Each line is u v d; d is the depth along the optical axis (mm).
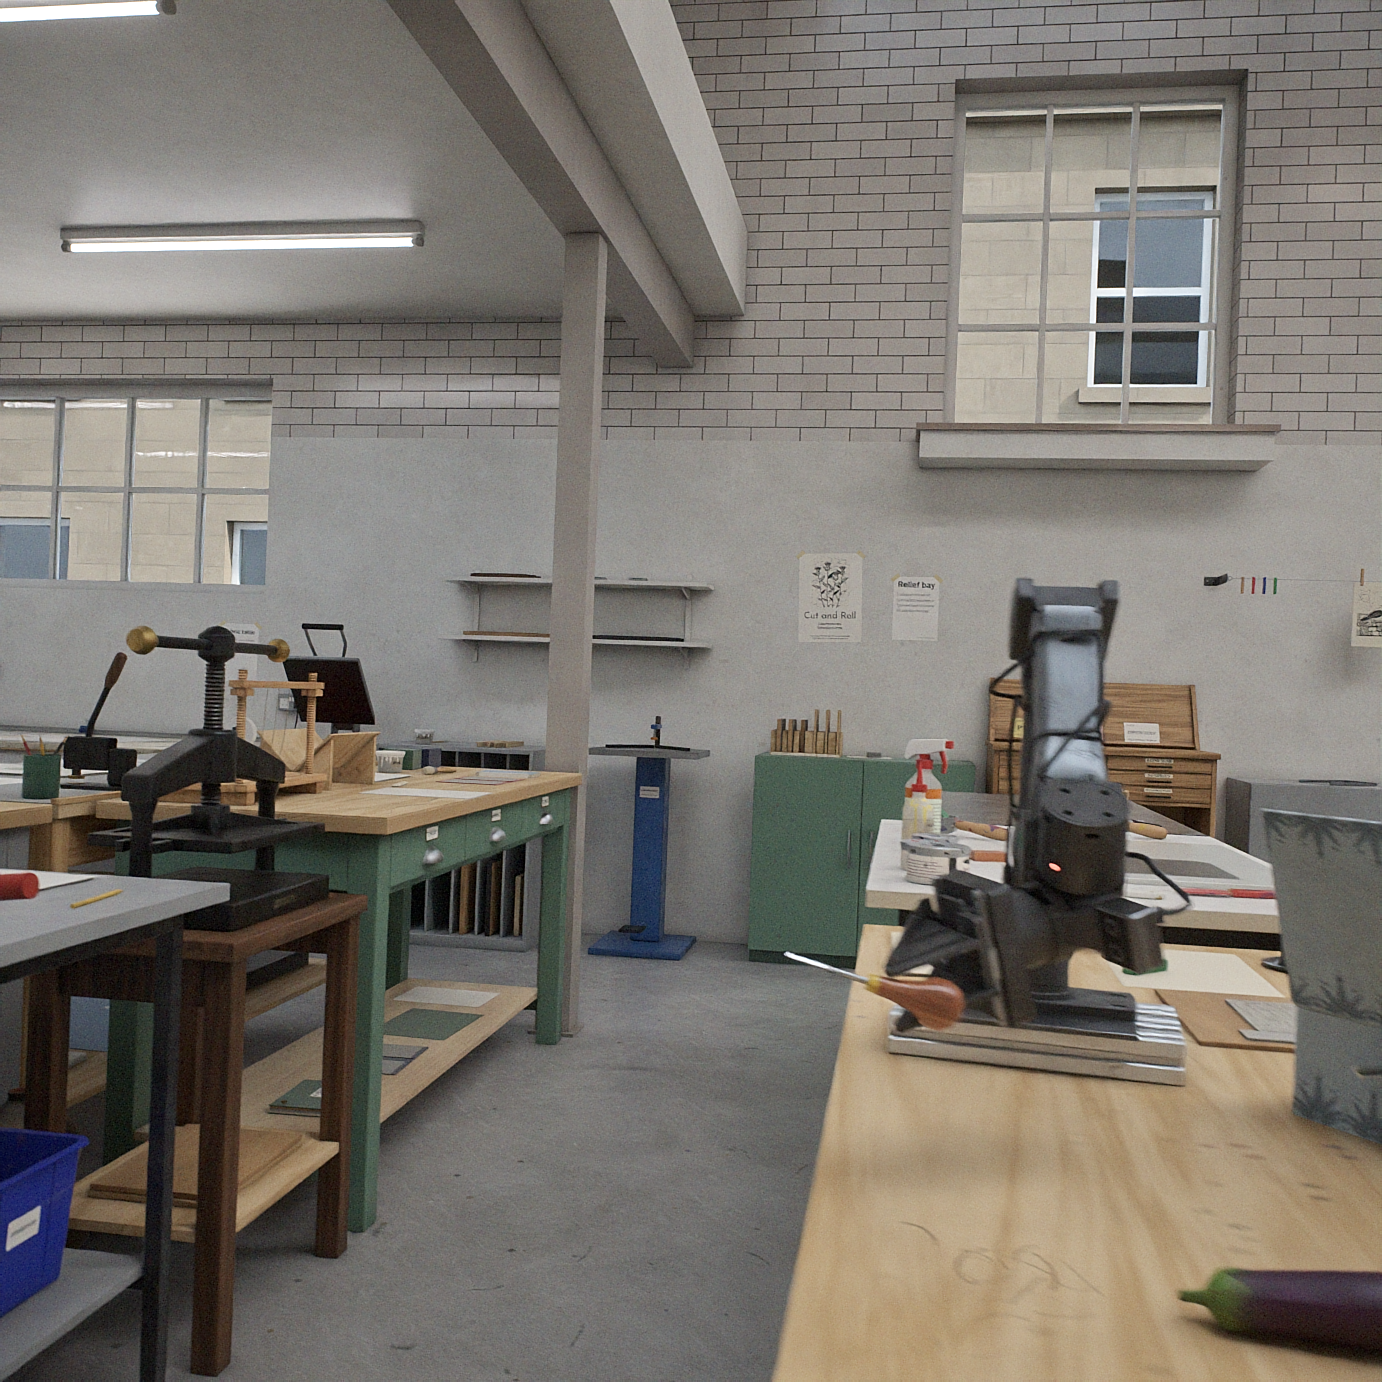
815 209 6289
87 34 3780
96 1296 1990
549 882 4408
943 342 6187
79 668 6884
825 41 6288
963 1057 1262
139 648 2273
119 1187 2382
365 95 4106
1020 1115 1105
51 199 5127
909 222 6217
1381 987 1055
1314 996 1114
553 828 4345
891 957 914
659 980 5444
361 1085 2854
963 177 6336
